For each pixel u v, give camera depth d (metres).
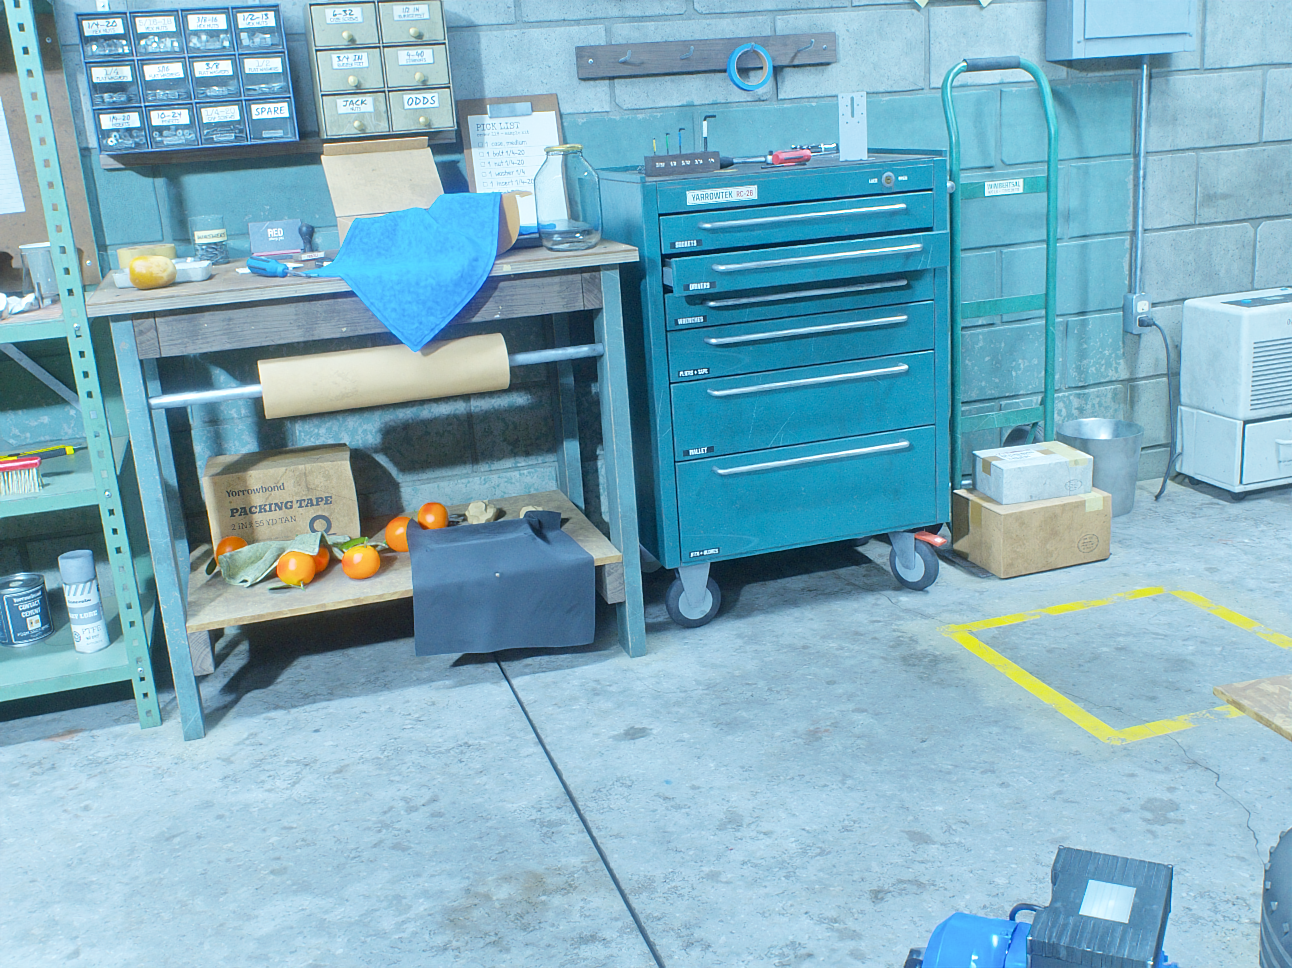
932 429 2.992
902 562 3.112
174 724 2.688
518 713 2.631
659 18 3.111
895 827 2.134
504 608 2.733
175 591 2.532
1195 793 2.173
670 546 2.872
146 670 2.650
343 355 2.527
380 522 3.122
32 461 2.531
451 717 2.633
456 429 3.199
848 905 1.939
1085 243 3.591
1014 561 3.142
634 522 2.779
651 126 3.163
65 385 2.915
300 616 3.195
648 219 2.683
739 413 2.842
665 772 2.360
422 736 2.561
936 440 3.005
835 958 1.823
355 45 2.763
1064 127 3.488
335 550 2.808
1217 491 3.694
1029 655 2.733
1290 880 1.628
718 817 2.200
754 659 2.806
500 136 3.038
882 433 2.958
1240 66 3.603
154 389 2.870
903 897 1.949
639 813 2.229
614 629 3.018
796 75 3.238
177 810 2.345
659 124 3.167
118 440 2.925
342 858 2.156
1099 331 3.670
